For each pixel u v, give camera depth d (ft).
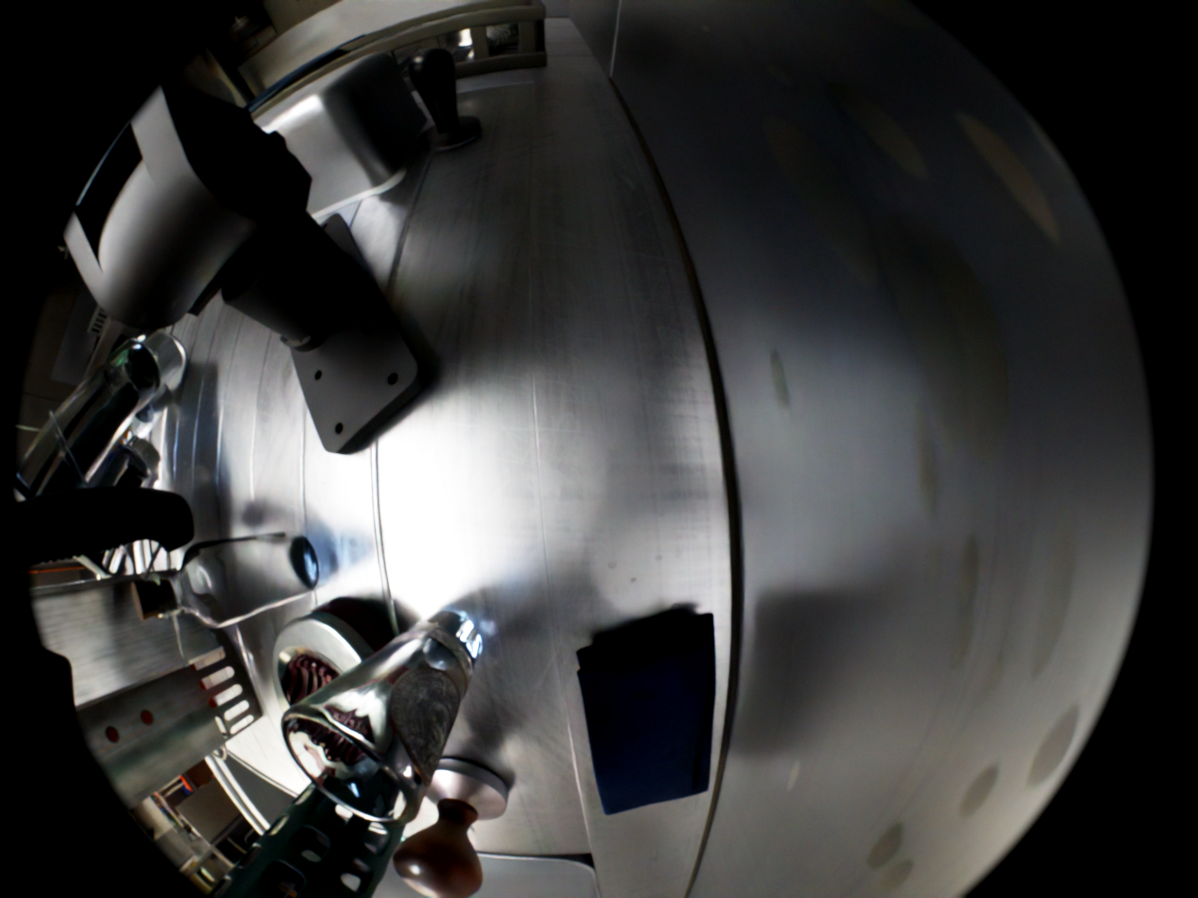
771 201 0.225
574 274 0.456
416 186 0.477
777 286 0.268
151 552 0.329
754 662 0.361
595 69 0.583
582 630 0.411
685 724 0.329
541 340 0.443
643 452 0.437
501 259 0.466
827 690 0.207
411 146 0.489
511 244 0.470
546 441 0.431
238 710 0.330
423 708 0.200
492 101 0.527
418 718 0.186
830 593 0.232
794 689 0.261
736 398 0.405
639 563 0.424
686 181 0.389
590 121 0.510
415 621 0.409
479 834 0.360
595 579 0.419
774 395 0.316
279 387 0.423
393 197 0.472
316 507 0.413
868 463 0.190
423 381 0.426
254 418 0.411
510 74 0.558
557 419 0.434
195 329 0.411
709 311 0.440
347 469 0.422
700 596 0.424
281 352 0.429
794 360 0.270
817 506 0.258
